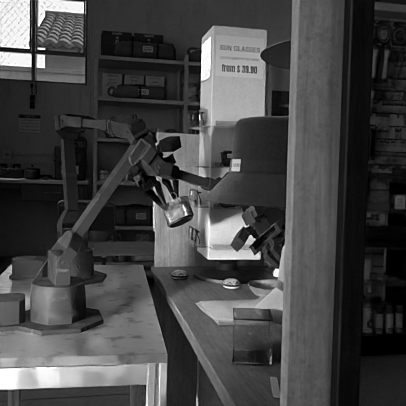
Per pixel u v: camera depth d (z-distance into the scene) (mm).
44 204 5662
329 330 671
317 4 643
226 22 5952
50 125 5628
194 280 1757
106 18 5683
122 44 5269
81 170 5173
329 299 668
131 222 5389
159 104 5432
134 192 5850
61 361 1049
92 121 1614
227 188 924
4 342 1121
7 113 5533
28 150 5597
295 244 655
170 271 1892
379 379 675
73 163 1748
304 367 667
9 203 5588
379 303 669
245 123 937
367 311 666
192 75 5908
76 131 1746
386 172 661
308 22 642
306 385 668
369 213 659
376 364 673
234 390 908
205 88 1795
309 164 652
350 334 654
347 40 638
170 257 1981
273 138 904
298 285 659
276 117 910
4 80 5509
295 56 644
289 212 658
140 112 5814
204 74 1803
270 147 904
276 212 2057
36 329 1179
